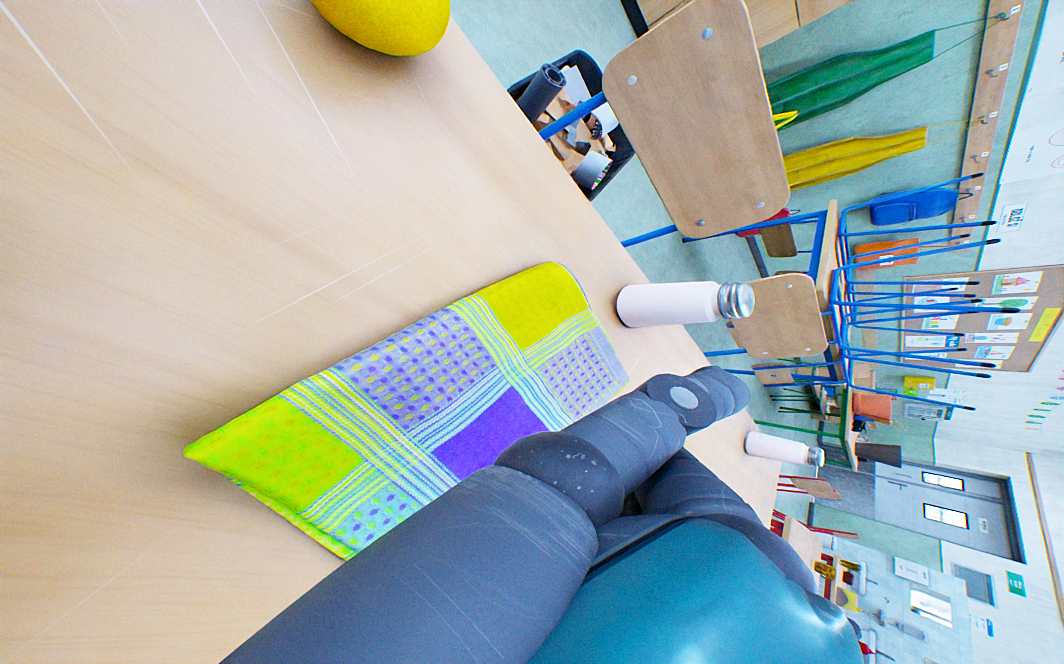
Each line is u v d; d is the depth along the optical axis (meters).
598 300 0.310
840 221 1.660
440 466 0.188
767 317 0.776
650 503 0.061
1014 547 4.423
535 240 0.255
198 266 0.131
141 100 0.121
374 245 0.175
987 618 4.011
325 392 0.146
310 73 0.156
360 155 0.171
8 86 0.103
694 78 0.418
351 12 0.139
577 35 1.467
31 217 0.105
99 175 0.114
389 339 0.170
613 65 0.425
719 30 0.376
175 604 0.127
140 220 0.121
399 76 0.184
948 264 2.683
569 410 0.261
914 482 5.380
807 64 1.914
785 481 4.361
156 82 0.123
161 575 0.124
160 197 0.124
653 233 0.645
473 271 0.217
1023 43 1.577
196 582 0.130
